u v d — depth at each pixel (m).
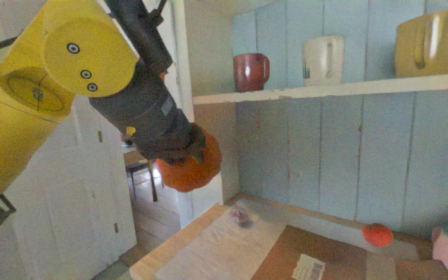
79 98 1.372
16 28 1.110
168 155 0.333
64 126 1.313
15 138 0.194
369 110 0.507
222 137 0.684
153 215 2.300
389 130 0.492
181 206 1.035
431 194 0.468
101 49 0.160
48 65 0.149
